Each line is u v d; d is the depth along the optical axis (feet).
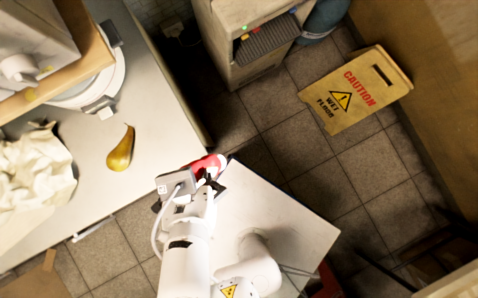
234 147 5.839
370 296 5.777
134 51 3.072
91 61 1.684
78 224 3.035
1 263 3.028
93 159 3.049
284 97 5.859
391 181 5.823
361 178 5.824
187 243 1.701
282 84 5.864
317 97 5.400
